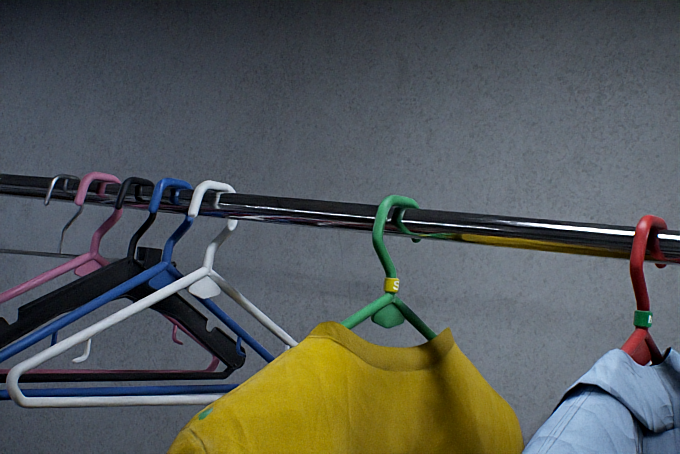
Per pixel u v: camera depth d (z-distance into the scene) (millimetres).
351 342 907
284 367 864
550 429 724
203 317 1257
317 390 867
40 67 2090
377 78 1640
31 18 2118
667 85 1385
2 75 2154
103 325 1000
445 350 1001
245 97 1787
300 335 1679
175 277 1137
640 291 821
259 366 1719
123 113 1947
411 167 1592
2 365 2074
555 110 1470
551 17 1485
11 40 2147
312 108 1706
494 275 1499
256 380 850
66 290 1086
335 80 1685
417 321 991
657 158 1383
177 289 1062
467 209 1533
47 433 1985
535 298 1461
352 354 905
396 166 1607
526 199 1482
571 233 862
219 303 1778
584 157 1440
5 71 2149
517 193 1491
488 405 1042
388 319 964
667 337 1355
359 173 1643
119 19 1976
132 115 1934
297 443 843
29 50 2113
